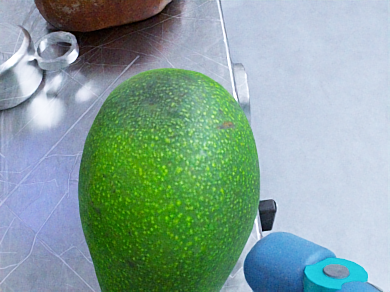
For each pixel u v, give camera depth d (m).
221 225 0.133
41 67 0.239
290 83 1.379
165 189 0.126
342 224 1.104
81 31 0.266
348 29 1.517
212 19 0.274
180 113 0.130
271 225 0.325
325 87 1.365
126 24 0.275
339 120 1.290
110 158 0.131
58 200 0.206
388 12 1.571
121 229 0.130
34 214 0.203
